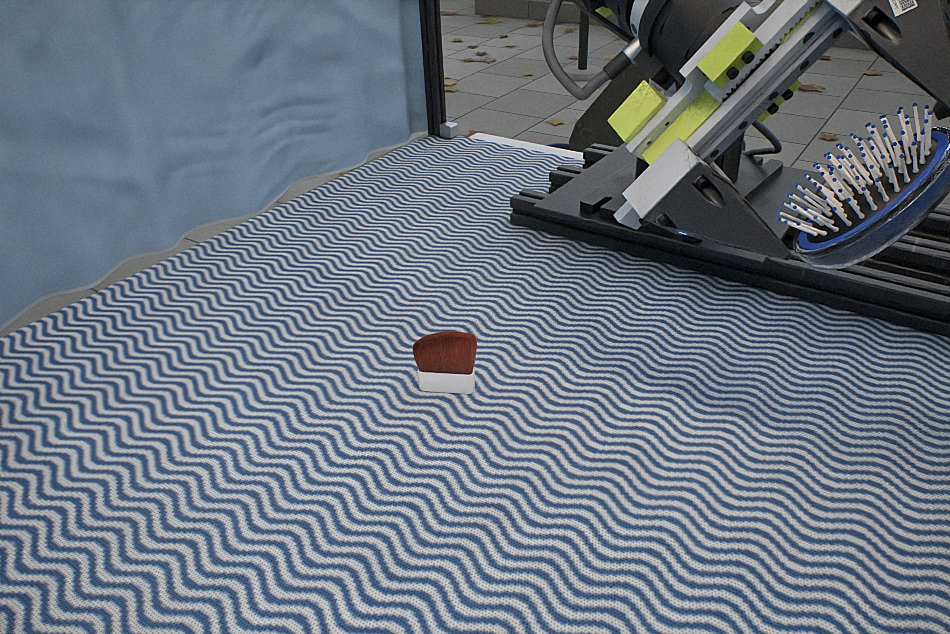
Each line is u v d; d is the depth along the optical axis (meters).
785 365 0.573
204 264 0.748
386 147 1.008
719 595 0.403
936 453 0.487
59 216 0.672
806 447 0.496
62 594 0.418
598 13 0.466
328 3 0.849
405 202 0.859
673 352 0.592
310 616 0.401
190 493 0.481
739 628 0.385
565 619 0.394
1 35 0.593
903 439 0.499
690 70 0.388
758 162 0.804
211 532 0.453
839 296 0.631
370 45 0.934
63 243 0.684
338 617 0.400
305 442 0.518
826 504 0.454
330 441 0.518
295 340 0.626
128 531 0.456
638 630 0.387
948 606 0.392
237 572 0.427
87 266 0.706
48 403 0.566
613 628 0.388
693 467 0.484
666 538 0.436
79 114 0.677
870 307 0.619
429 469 0.491
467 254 0.745
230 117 0.781
